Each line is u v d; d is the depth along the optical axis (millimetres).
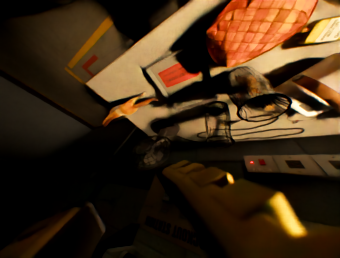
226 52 198
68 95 1705
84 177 749
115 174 772
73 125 2106
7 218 933
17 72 1520
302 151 401
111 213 538
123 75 367
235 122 416
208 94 356
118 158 930
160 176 56
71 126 2076
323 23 181
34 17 931
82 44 1031
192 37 249
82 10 827
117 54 1040
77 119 2179
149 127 599
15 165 1469
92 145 1514
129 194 582
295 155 367
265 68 269
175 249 340
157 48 282
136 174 680
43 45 1119
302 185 332
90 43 1008
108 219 519
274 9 147
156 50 286
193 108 422
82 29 930
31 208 894
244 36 173
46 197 931
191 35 247
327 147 378
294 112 349
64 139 1949
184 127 534
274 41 179
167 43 268
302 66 251
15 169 1462
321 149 381
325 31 187
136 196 554
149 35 263
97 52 1064
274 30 162
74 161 1323
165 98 411
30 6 873
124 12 788
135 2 736
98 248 312
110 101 489
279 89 263
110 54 1054
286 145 440
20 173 1488
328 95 199
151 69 327
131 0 731
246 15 156
